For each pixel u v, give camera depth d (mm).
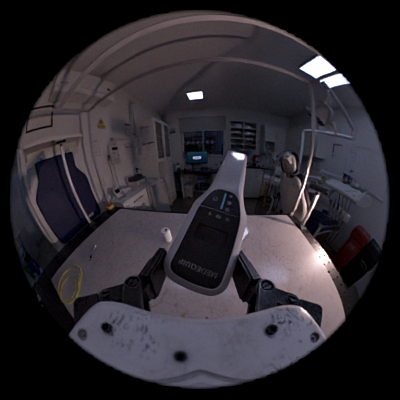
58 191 379
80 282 180
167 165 2046
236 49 288
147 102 1364
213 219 98
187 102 1661
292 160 571
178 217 681
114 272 294
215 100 1587
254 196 2510
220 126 2173
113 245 429
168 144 2077
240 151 2453
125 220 644
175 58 446
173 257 78
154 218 673
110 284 239
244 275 59
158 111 1902
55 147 276
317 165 1165
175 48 300
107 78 390
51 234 281
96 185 853
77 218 582
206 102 1695
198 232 93
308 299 132
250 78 732
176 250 81
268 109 1588
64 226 424
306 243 357
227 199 110
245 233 513
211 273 69
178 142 2539
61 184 406
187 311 206
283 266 297
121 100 860
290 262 301
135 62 352
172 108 1892
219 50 338
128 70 430
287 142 1807
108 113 759
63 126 282
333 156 778
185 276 68
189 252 80
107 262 328
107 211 744
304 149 1309
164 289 272
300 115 1255
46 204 256
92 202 781
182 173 2362
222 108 1946
